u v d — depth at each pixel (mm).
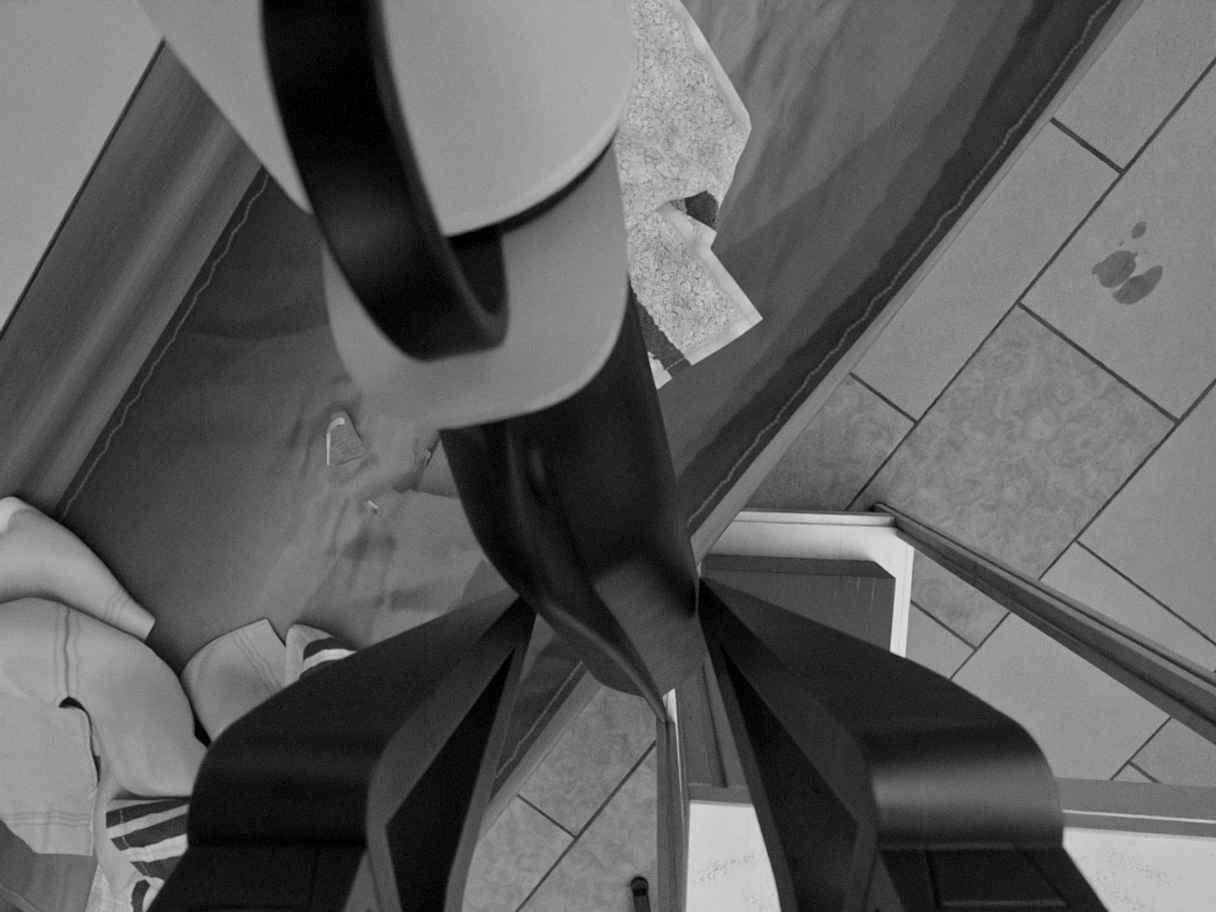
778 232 316
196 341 346
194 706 345
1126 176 1206
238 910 59
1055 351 1253
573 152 51
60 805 384
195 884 61
